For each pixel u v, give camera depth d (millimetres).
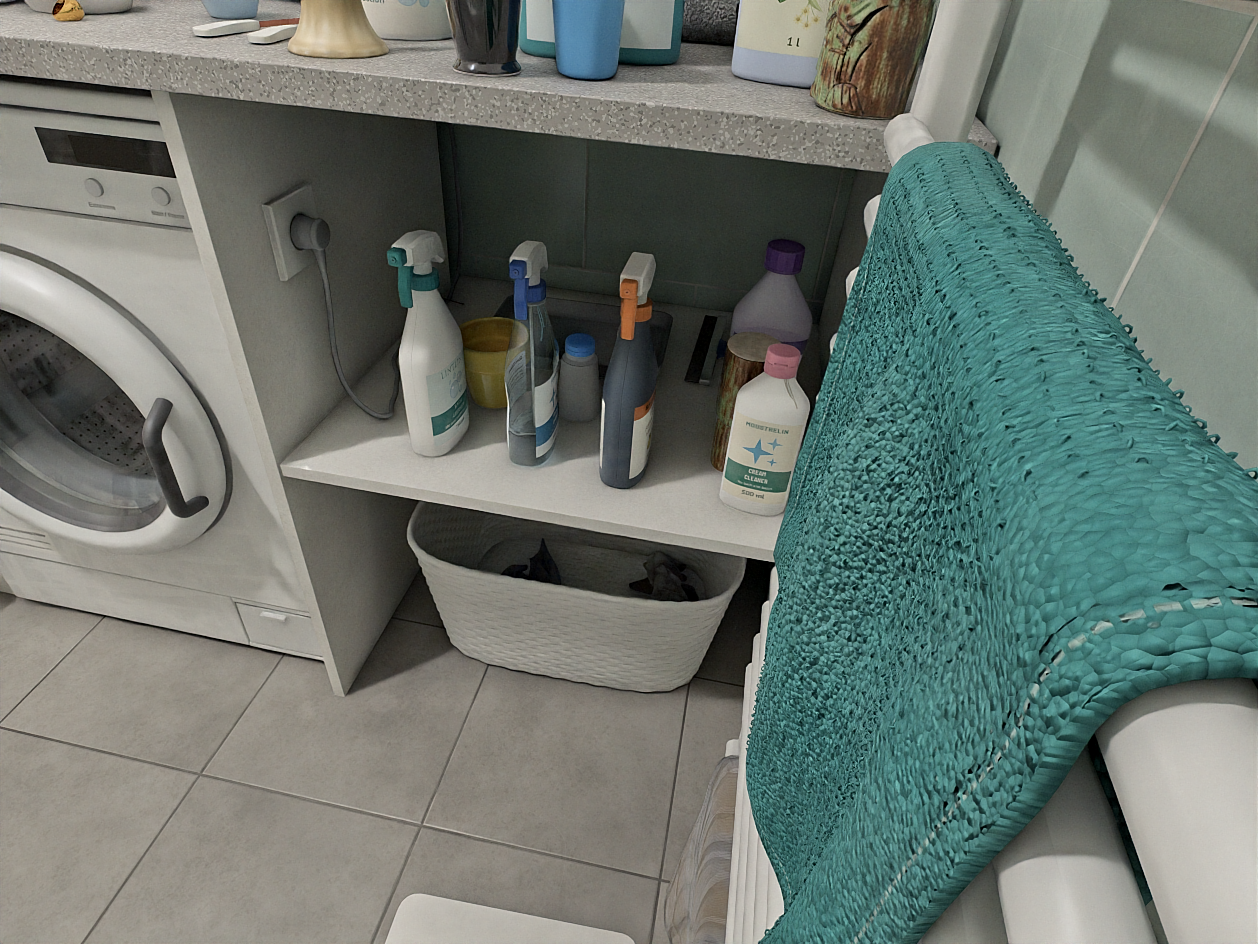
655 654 1109
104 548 1033
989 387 156
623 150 1159
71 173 734
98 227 771
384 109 578
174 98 632
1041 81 457
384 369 1062
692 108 536
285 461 881
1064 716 104
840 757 241
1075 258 370
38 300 790
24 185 752
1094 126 372
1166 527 106
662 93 569
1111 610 103
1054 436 133
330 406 971
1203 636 95
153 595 1168
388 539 1222
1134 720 101
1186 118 291
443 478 874
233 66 580
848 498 228
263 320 803
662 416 1009
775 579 584
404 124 1043
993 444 145
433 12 688
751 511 852
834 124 525
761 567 1441
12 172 746
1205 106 280
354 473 871
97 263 799
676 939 813
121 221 763
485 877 956
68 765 1039
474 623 1137
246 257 758
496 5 549
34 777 1023
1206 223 267
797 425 775
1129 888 119
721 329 1201
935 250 221
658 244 1239
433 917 895
